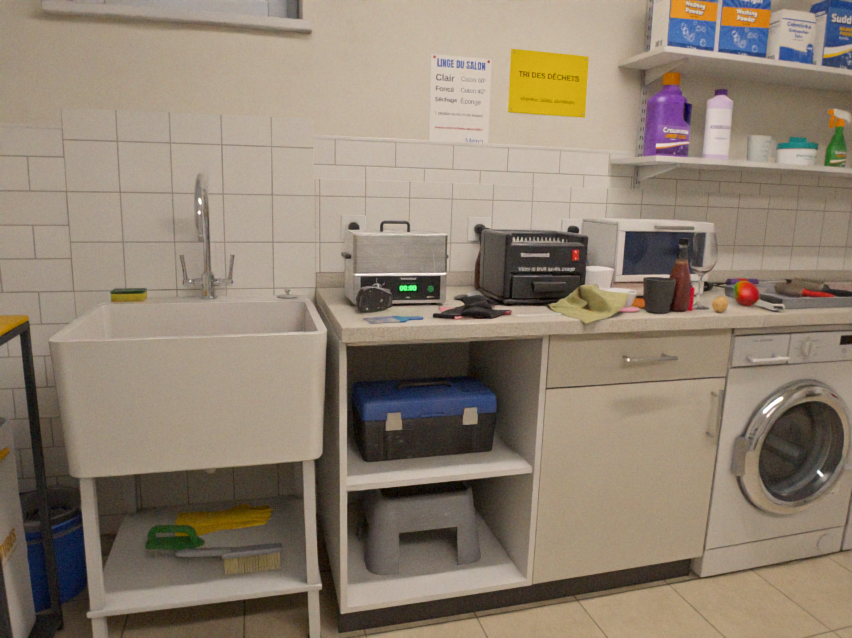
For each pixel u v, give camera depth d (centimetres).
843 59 215.1
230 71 187.3
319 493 215.3
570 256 181.7
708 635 174.1
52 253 183.5
